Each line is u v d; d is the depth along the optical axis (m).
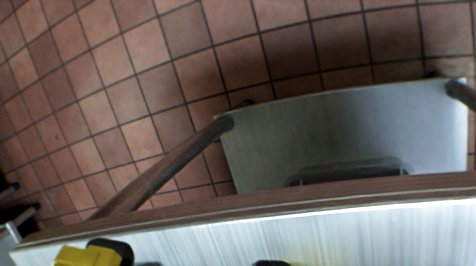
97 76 1.052
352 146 0.823
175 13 0.879
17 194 1.516
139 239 0.274
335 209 0.220
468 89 0.564
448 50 0.794
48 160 1.336
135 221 0.289
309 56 0.903
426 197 0.202
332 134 0.815
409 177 0.230
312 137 0.831
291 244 0.245
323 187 0.248
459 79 0.649
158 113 1.111
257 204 0.250
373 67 0.882
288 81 0.964
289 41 0.885
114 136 1.201
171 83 1.033
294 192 0.252
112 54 0.992
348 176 0.872
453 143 0.751
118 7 0.882
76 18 0.916
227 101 1.042
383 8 0.769
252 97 1.018
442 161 0.787
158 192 1.328
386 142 0.795
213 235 0.255
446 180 0.215
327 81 0.940
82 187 1.394
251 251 0.257
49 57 1.022
